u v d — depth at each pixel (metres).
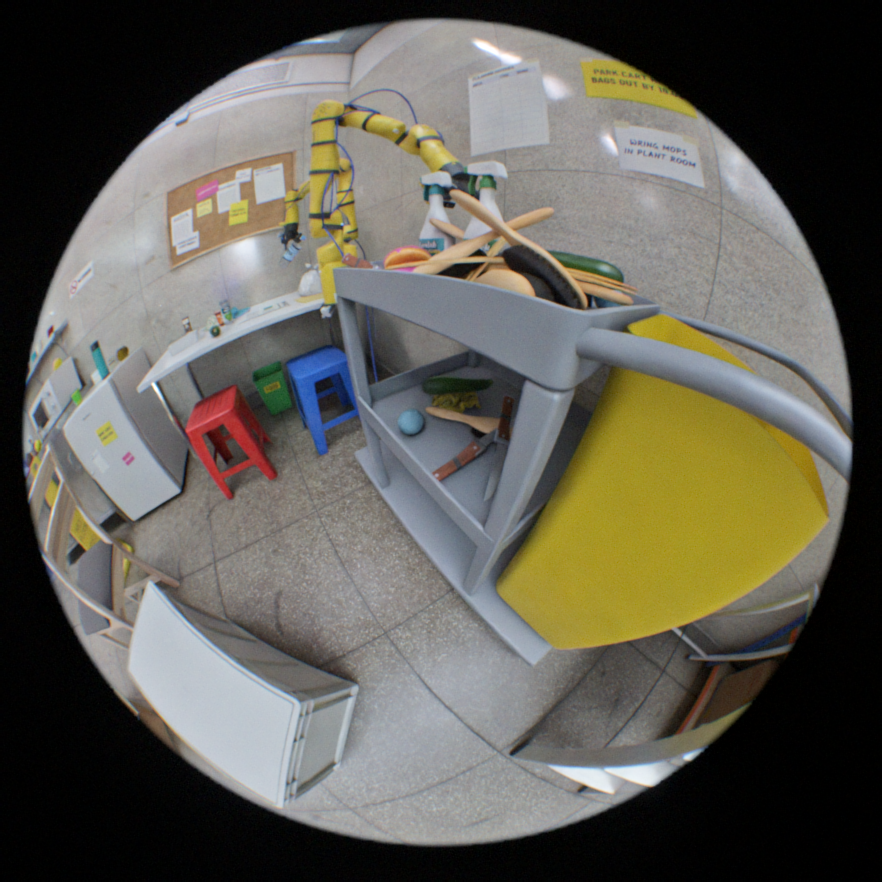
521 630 0.542
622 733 0.223
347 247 1.097
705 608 0.114
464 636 0.654
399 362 1.533
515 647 0.506
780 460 0.053
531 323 0.164
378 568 0.840
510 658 0.582
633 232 0.325
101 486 0.472
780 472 0.053
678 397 0.126
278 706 0.202
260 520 0.946
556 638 0.409
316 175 0.410
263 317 0.880
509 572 0.475
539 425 0.202
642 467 0.170
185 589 0.597
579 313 0.136
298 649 0.566
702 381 0.086
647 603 0.189
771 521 0.058
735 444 0.091
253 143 0.476
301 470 1.182
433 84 0.280
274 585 0.735
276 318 0.856
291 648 0.563
